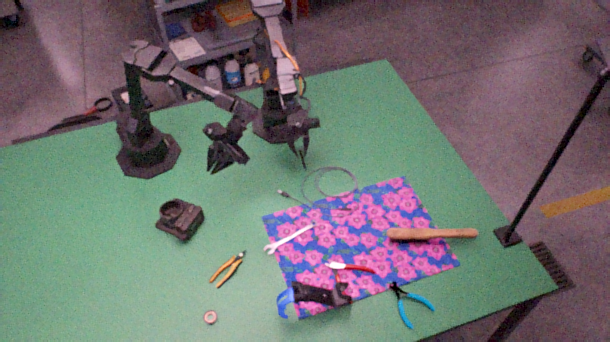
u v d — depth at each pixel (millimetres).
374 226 1431
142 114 1478
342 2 3902
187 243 1402
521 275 1330
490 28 3661
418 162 1595
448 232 1365
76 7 3882
